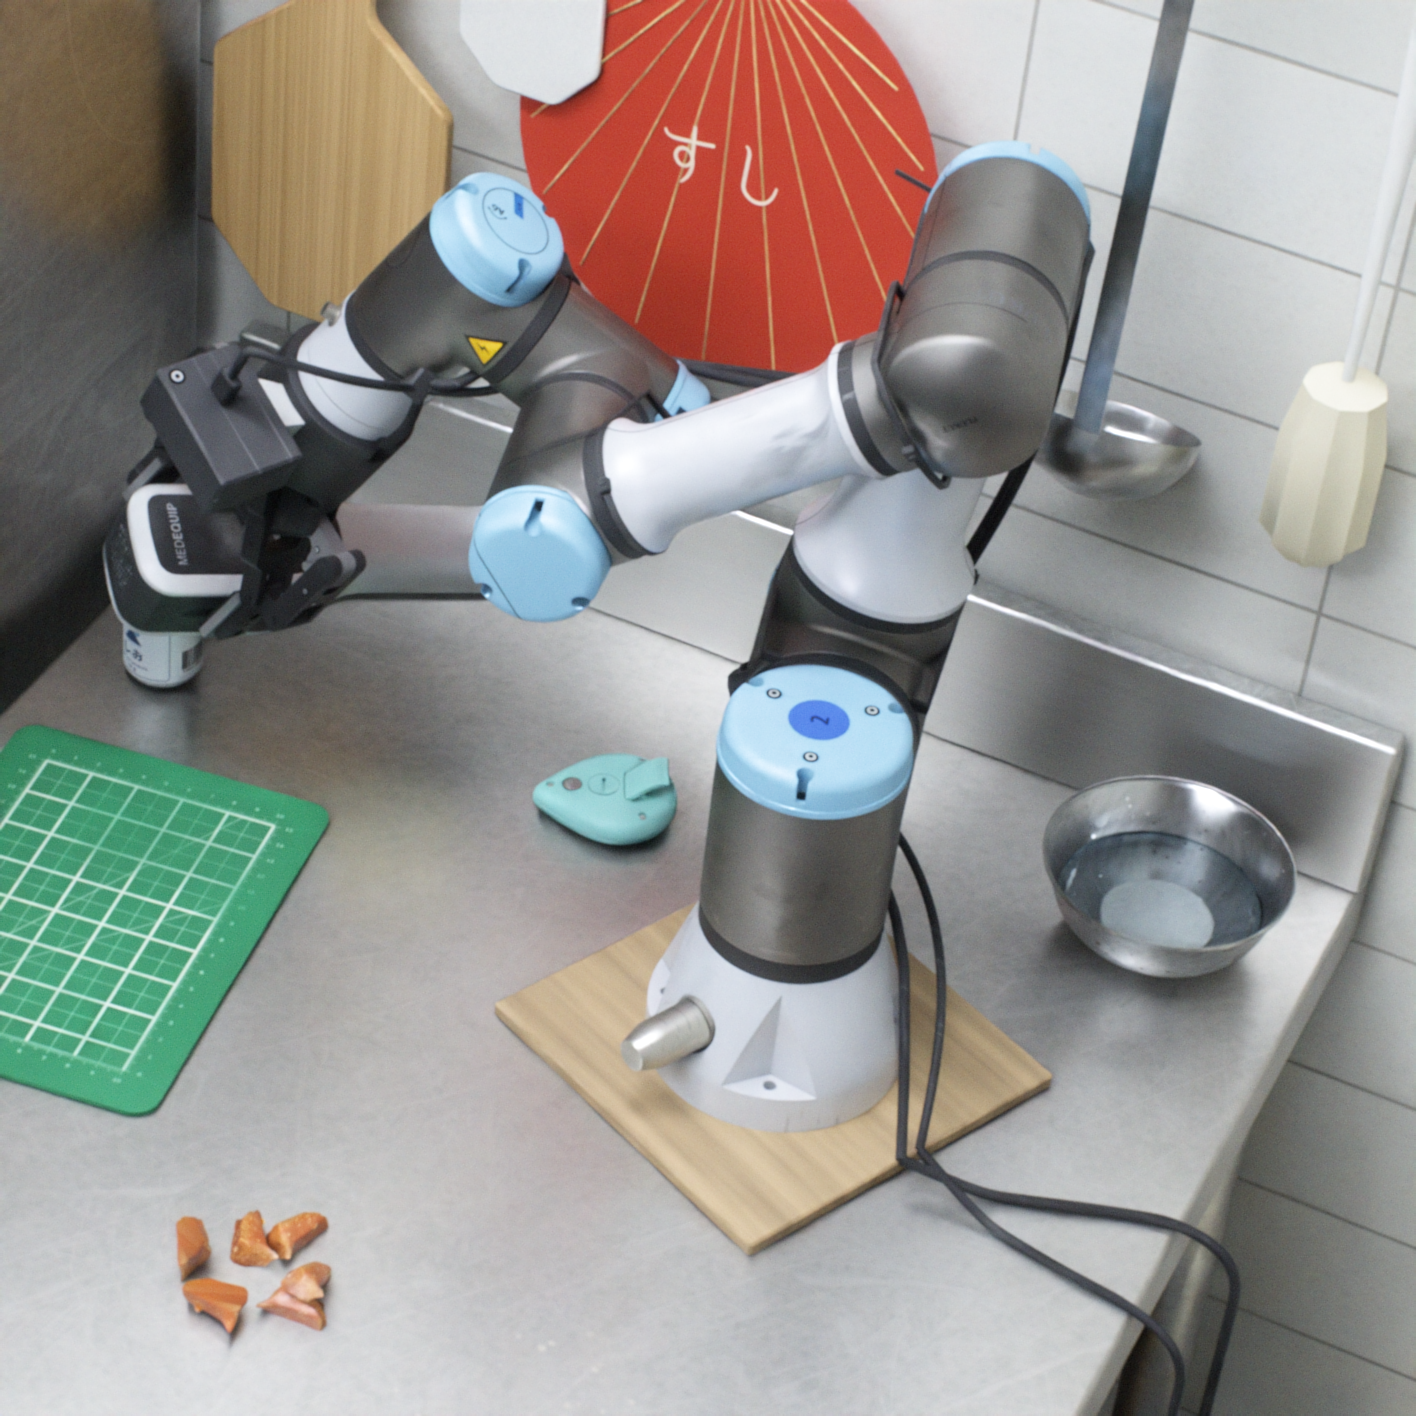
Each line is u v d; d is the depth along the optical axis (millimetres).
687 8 2014
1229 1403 2458
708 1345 1890
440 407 2256
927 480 1914
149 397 1951
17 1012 2009
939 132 2037
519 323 1923
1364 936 2208
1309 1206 2338
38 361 2127
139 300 2211
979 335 1756
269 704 2205
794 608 1978
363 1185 1947
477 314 1919
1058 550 2151
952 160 1890
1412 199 1941
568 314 1932
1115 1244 1960
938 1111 2005
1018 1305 1926
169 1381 1846
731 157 2053
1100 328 1962
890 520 1933
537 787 2150
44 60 2022
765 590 2226
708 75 2031
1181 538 2112
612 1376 1871
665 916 2106
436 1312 1891
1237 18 1927
